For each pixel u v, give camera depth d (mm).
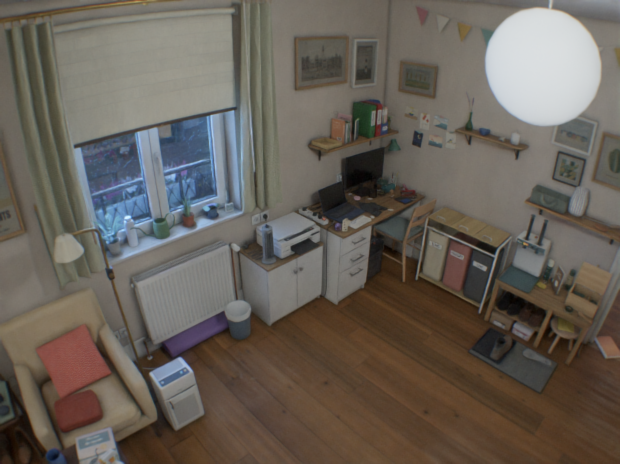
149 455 2315
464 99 3310
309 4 2897
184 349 3119
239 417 2626
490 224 3546
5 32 1550
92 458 1729
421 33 3364
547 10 980
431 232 3694
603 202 2675
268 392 2823
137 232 2832
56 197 2102
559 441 2313
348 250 3442
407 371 2986
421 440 2450
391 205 3781
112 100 2205
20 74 1680
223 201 3270
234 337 3283
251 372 2984
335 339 3301
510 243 3399
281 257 3217
